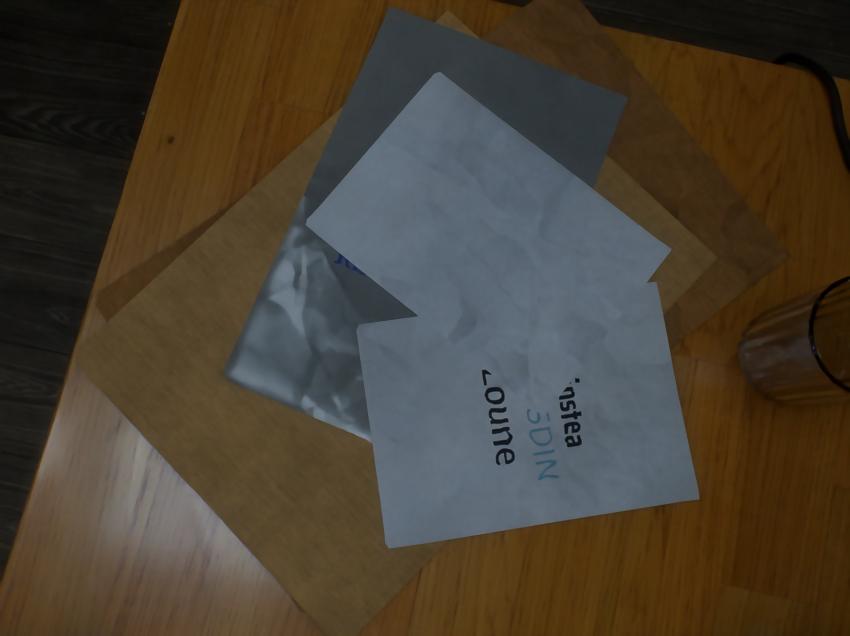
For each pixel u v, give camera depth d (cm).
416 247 51.7
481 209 52.2
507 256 51.7
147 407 49.9
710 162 53.4
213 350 50.5
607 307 51.2
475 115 53.3
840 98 54.5
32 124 153.0
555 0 55.3
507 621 48.2
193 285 51.2
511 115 53.5
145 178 52.7
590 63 54.5
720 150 53.7
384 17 55.0
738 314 51.7
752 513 49.5
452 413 49.8
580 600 48.5
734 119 54.1
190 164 52.9
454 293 51.1
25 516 48.8
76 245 149.0
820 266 52.4
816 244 52.6
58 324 146.3
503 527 48.9
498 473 49.3
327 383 50.2
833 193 53.3
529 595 48.5
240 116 53.6
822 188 53.3
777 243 52.4
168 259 51.6
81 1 157.7
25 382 144.4
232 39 54.5
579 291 51.3
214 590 48.2
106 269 51.6
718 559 49.0
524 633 48.1
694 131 53.9
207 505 49.1
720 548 49.1
